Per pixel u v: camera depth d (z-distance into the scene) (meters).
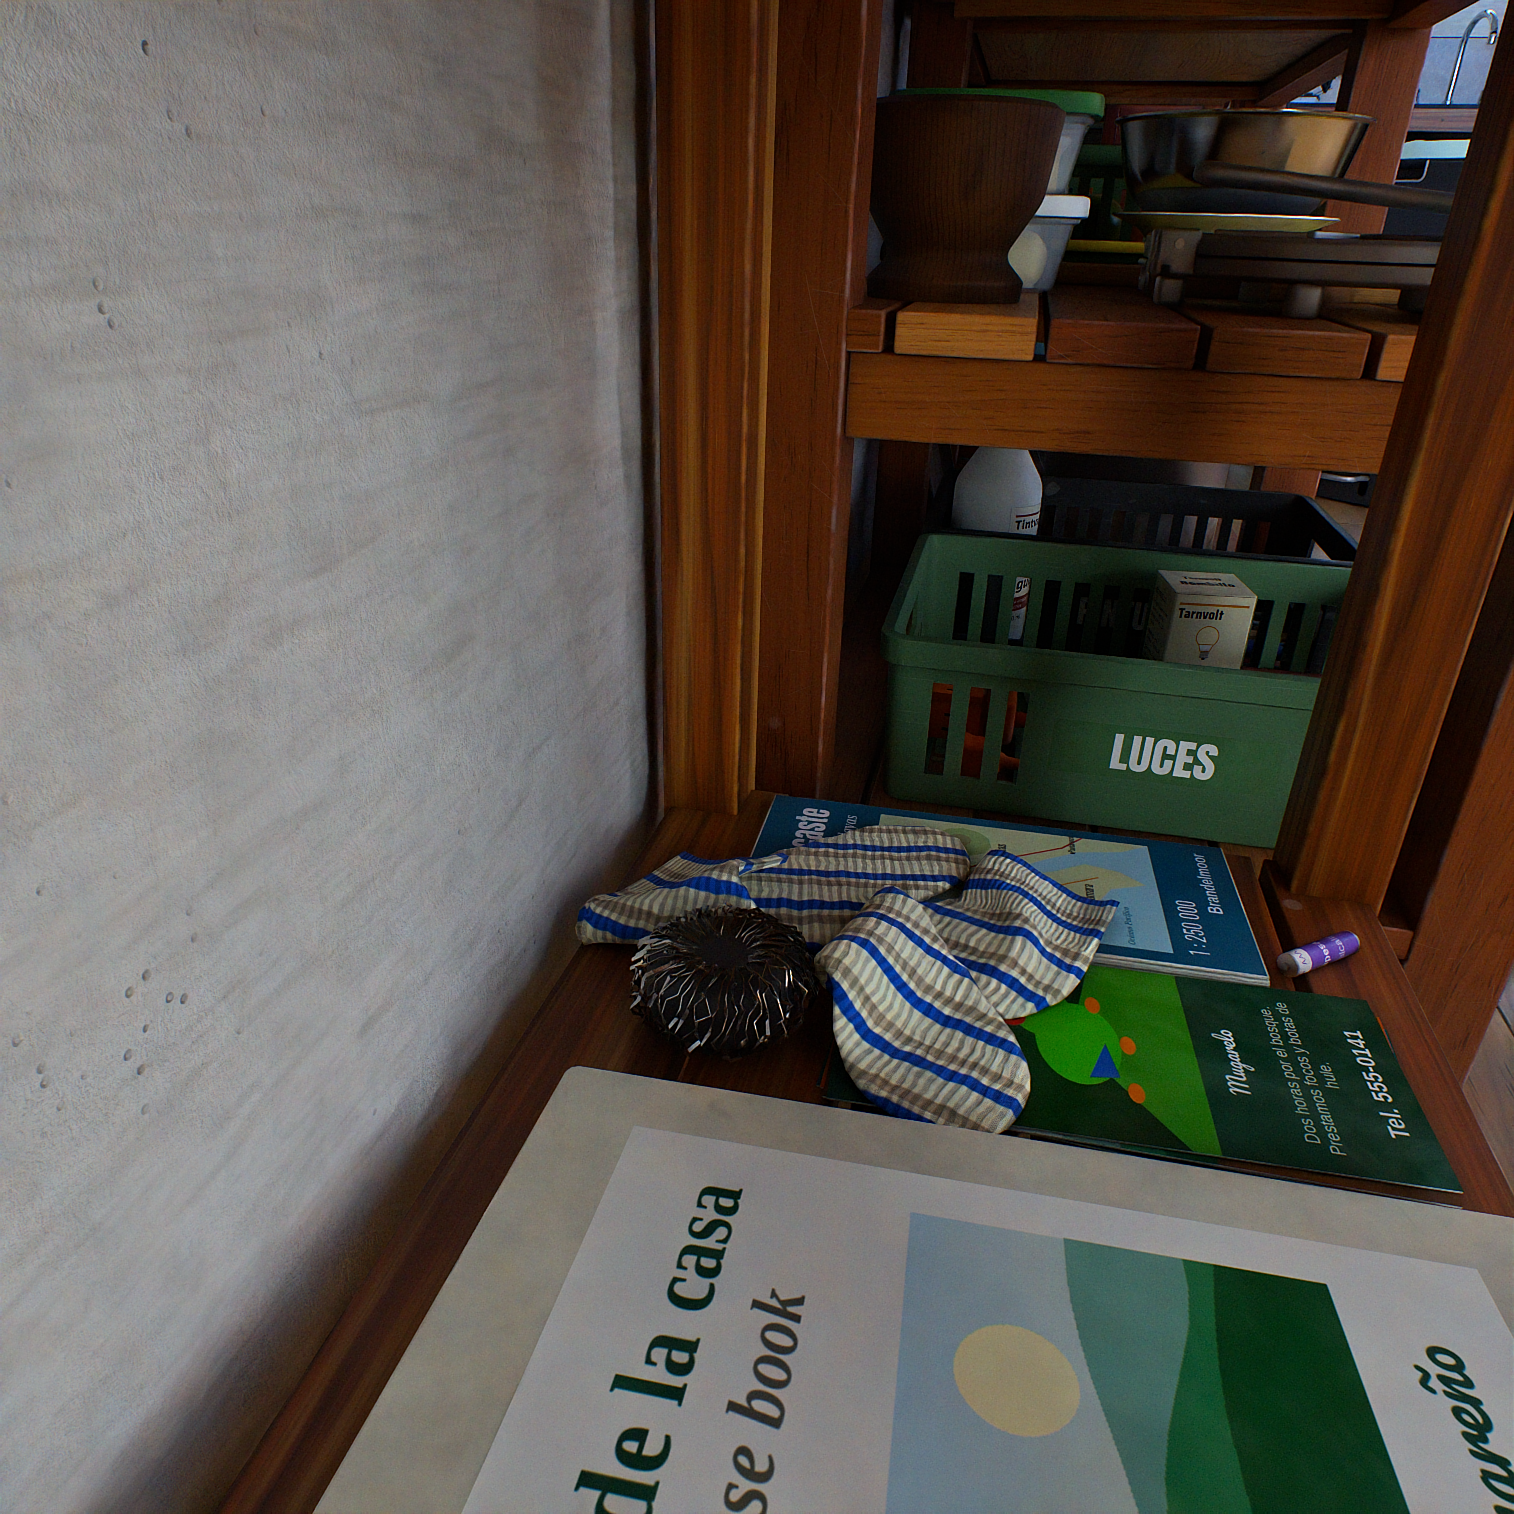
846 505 0.676
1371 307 0.774
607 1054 0.407
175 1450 0.272
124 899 0.232
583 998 0.436
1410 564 0.449
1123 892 0.507
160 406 0.225
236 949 0.271
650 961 0.415
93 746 0.219
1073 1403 0.262
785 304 0.595
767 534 0.653
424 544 0.335
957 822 0.563
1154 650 0.929
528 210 0.375
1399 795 0.491
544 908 0.472
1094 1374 0.270
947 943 0.458
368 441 0.299
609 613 0.505
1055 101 0.731
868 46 0.549
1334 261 0.677
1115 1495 0.242
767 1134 0.345
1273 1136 0.374
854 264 0.591
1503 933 0.655
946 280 0.655
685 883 0.458
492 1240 0.301
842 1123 0.352
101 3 0.199
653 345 0.518
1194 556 0.951
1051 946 0.457
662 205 0.455
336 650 0.297
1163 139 0.932
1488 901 0.648
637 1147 0.337
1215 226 0.945
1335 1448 0.255
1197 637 0.893
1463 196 0.416
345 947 0.320
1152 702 0.724
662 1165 0.330
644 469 0.528
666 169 0.449
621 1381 0.262
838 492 0.637
